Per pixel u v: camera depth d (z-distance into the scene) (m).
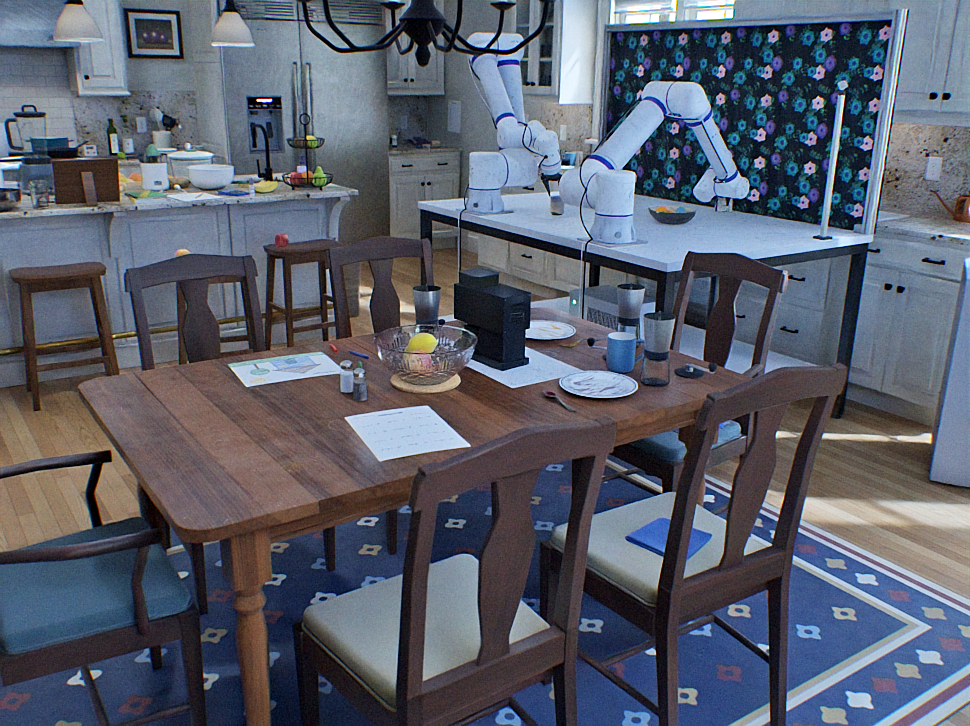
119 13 6.803
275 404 2.258
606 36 5.226
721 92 4.657
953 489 3.604
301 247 4.946
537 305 5.409
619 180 3.625
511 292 2.520
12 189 4.287
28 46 6.513
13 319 4.535
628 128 3.883
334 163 7.366
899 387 4.250
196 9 6.910
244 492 1.788
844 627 2.678
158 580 2.012
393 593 1.976
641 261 3.484
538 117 7.142
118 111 6.962
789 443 4.033
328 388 2.379
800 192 4.358
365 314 6.065
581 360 2.643
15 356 4.585
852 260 4.108
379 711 1.693
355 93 7.306
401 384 2.384
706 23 4.615
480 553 1.571
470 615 1.900
